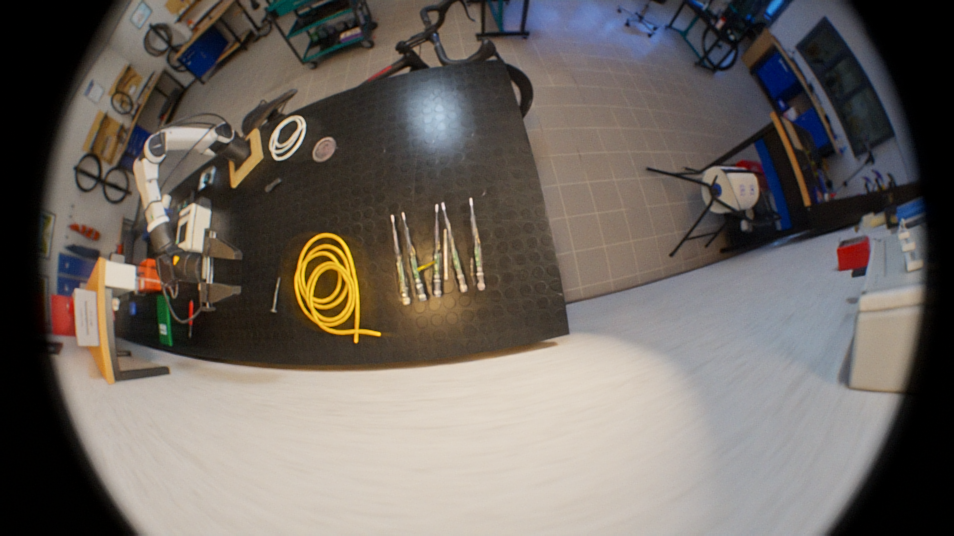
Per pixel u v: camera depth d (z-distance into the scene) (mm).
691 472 79
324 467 140
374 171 545
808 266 292
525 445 174
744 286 446
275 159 559
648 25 1741
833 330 76
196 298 489
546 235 520
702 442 98
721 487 54
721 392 139
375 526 84
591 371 311
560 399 251
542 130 1558
